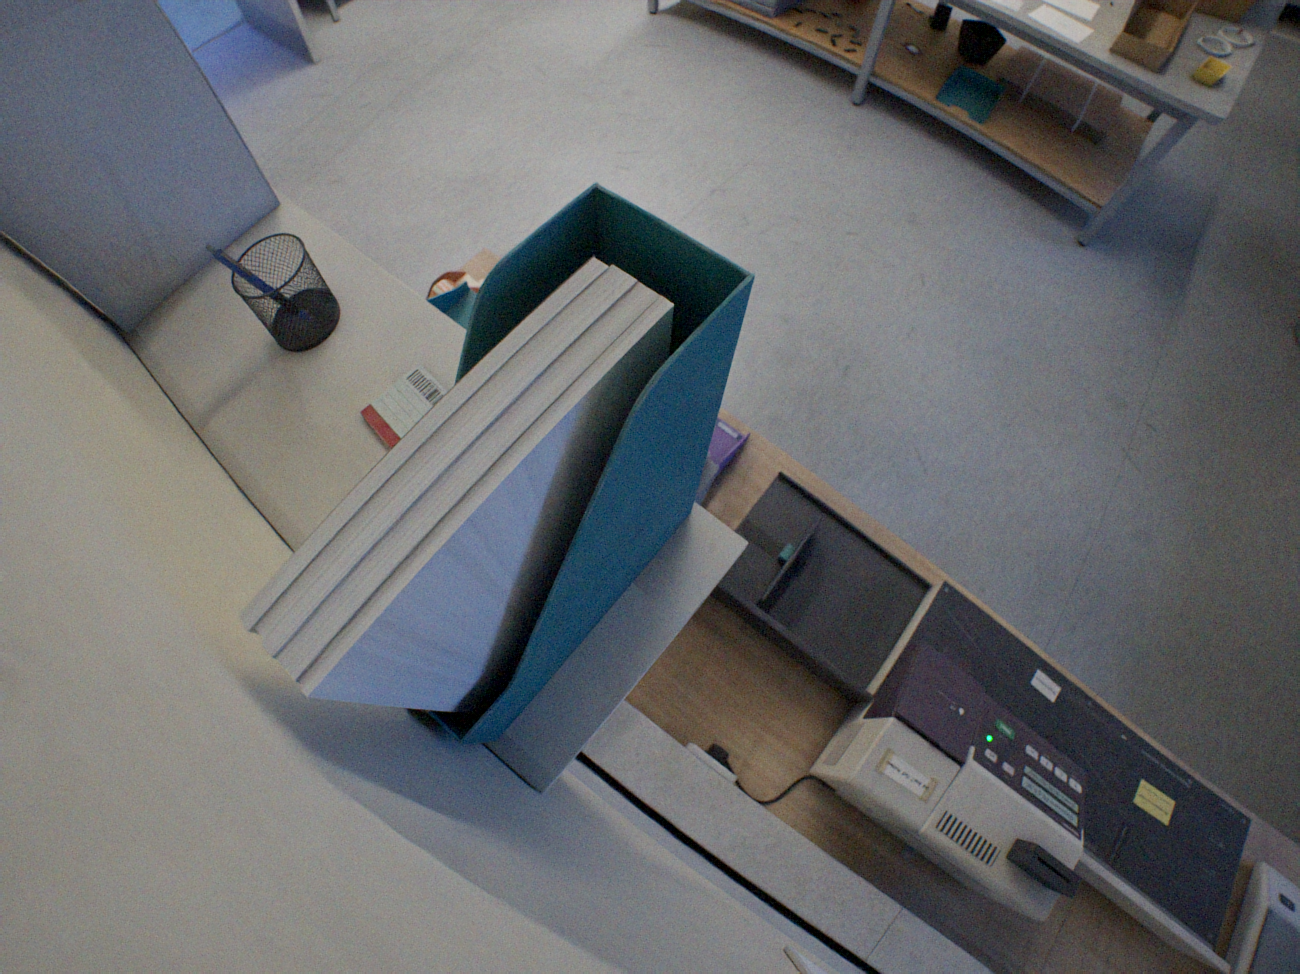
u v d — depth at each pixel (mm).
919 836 762
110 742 118
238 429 574
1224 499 2015
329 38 3060
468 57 2918
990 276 2383
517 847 298
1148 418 2146
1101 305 2358
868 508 1992
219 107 545
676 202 2479
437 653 291
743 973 351
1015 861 703
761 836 813
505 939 187
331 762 217
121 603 175
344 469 558
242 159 607
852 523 1132
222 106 547
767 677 1030
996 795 753
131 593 187
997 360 2222
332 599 215
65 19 412
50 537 166
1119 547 1940
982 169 2652
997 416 2129
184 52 486
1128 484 2034
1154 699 1734
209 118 545
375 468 235
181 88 504
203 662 196
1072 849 719
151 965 83
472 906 194
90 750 111
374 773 243
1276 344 2318
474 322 272
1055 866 672
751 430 1200
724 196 2498
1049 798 766
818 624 1044
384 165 2584
